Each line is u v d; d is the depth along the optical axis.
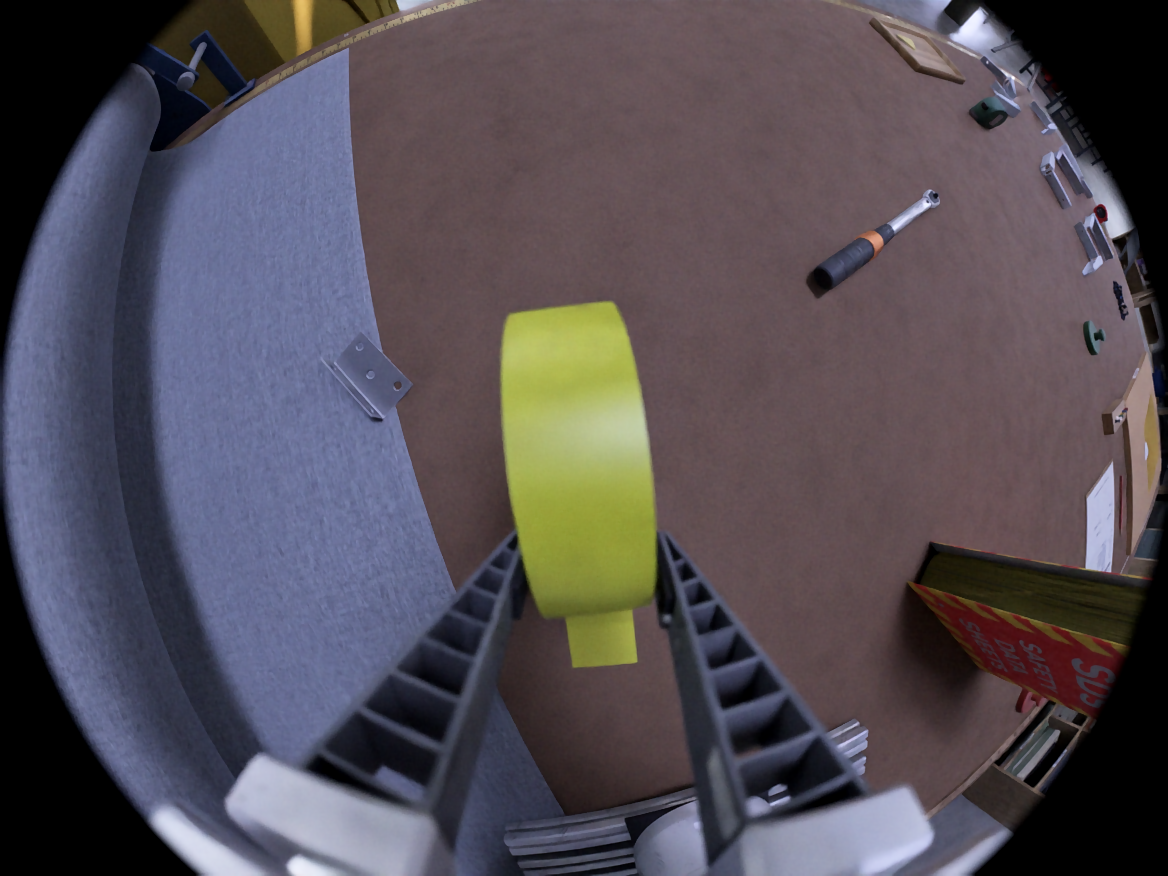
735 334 0.351
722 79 0.377
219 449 0.323
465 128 0.357
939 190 0.384
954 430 0.357
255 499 0.322
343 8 0.750
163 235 0.328
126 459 0.278
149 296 0.316
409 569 0.325
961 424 0.358
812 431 0.349
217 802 0.161
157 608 0.266
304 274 0.339
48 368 0.134
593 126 0.362
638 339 0.347
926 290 0.368
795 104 0.380
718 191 0.362
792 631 0.335
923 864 0.740
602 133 0.362
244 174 0.345
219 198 0.341
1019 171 0.413
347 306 0.339
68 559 0.130
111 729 0.104
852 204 0.370
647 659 0.329
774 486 0.344
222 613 0.310
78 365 0.173
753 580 0.337
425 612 0.323
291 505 0.324
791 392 0.350
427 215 0.348
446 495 0.332
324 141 0.351
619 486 0.083
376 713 0.051
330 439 0.330
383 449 0.332
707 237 0.357
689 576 0.099
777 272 0.358
